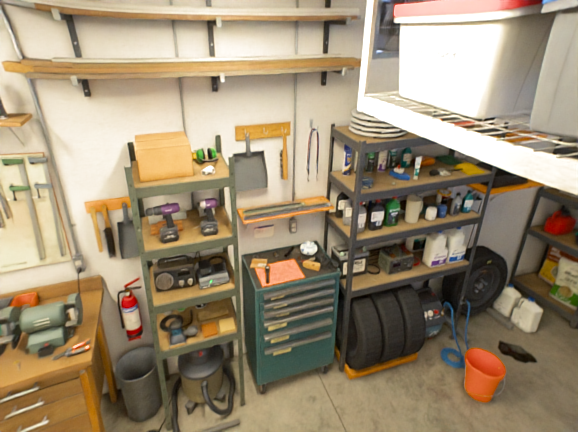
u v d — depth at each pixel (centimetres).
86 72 196.1
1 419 212.5
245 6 229.7
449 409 290.5
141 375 295.0
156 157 204.7
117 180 243.6
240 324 259.7
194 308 283.2
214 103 245.0
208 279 248.3
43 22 203.0
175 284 243.5
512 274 417.4
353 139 248.6
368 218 279.9
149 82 228.0
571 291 375.2
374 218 275.9
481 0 107.3
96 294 259.0
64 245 246.8
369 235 274.2
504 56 110.4
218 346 294.2
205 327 263.8
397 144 247.9
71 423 228.3
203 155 230.4
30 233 237.5
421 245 333.7
